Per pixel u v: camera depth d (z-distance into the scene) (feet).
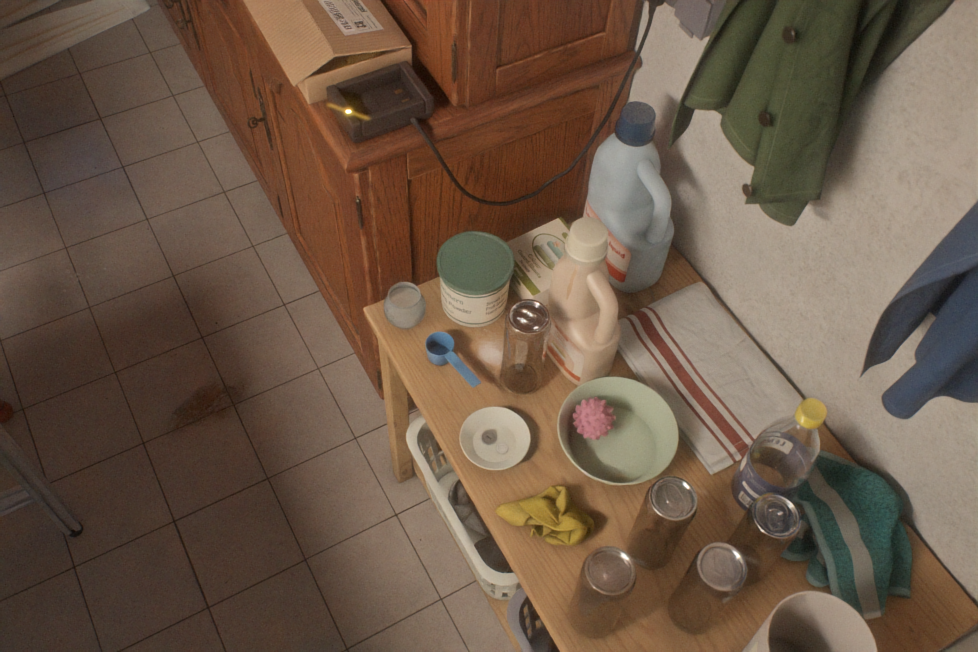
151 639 5.839
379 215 4.792
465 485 4.405
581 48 4.667
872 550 4.127
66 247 7.521
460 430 4.545
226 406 6.782
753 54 3.259
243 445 6.615
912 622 4.118
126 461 6.504
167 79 8.666
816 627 3.829
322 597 6.038
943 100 3.301
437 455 6.141
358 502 6.415
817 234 4.185
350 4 4.666
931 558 4.289
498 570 5.760
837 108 3.310
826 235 4.134
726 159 4.566
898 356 4.029
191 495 6.386
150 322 7.157
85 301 7.238
